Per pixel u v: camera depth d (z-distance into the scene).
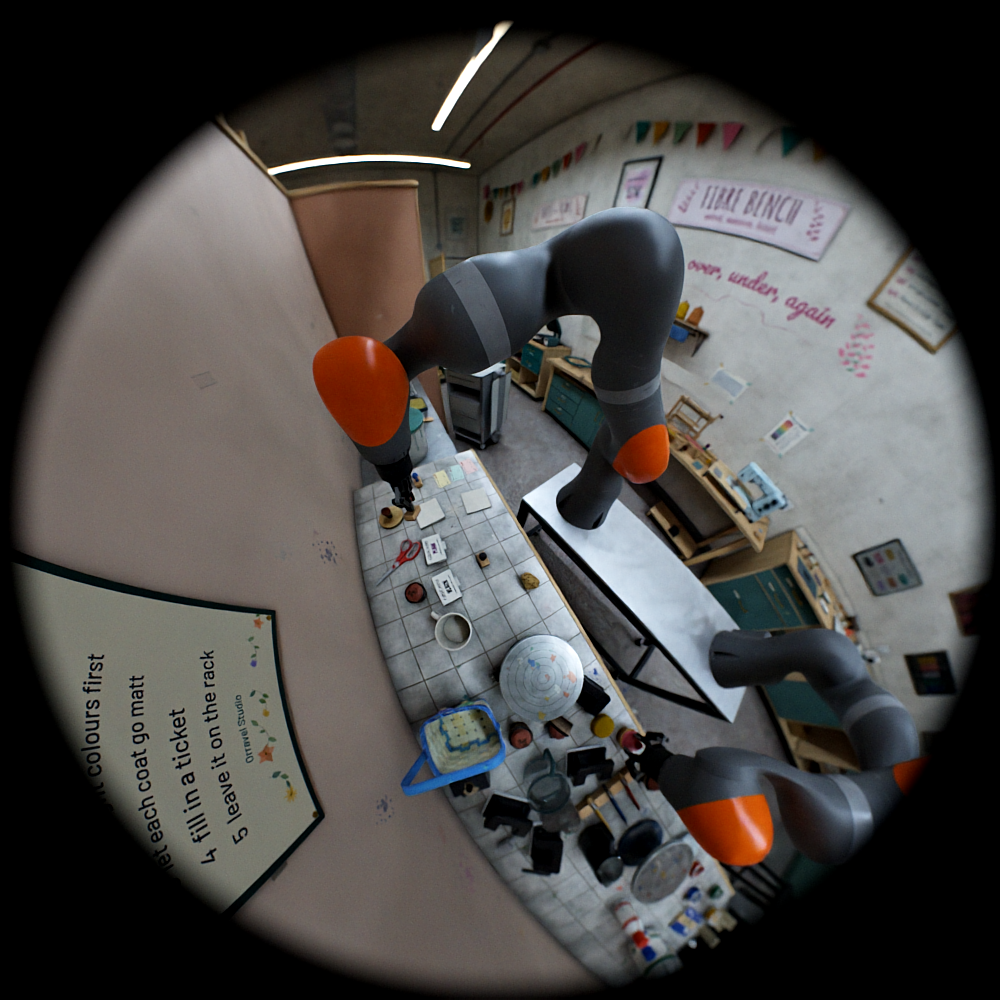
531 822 0.209
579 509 0.676
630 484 2.089
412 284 0.917
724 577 1.205
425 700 0.402
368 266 0.702
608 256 0.109
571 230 0.120
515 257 0.132
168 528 0.087
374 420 0.223
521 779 0.303
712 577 1.359
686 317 0.996
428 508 0.694
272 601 0.213
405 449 0.312
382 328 1.080
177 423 0.101
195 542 0.118
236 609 0.144
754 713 0.786
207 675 0.077
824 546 0.631
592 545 0.696
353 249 0.580
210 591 0.122
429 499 0.731
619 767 0.309
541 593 0.582
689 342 1.093
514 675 0.367
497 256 0.128
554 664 0.382
